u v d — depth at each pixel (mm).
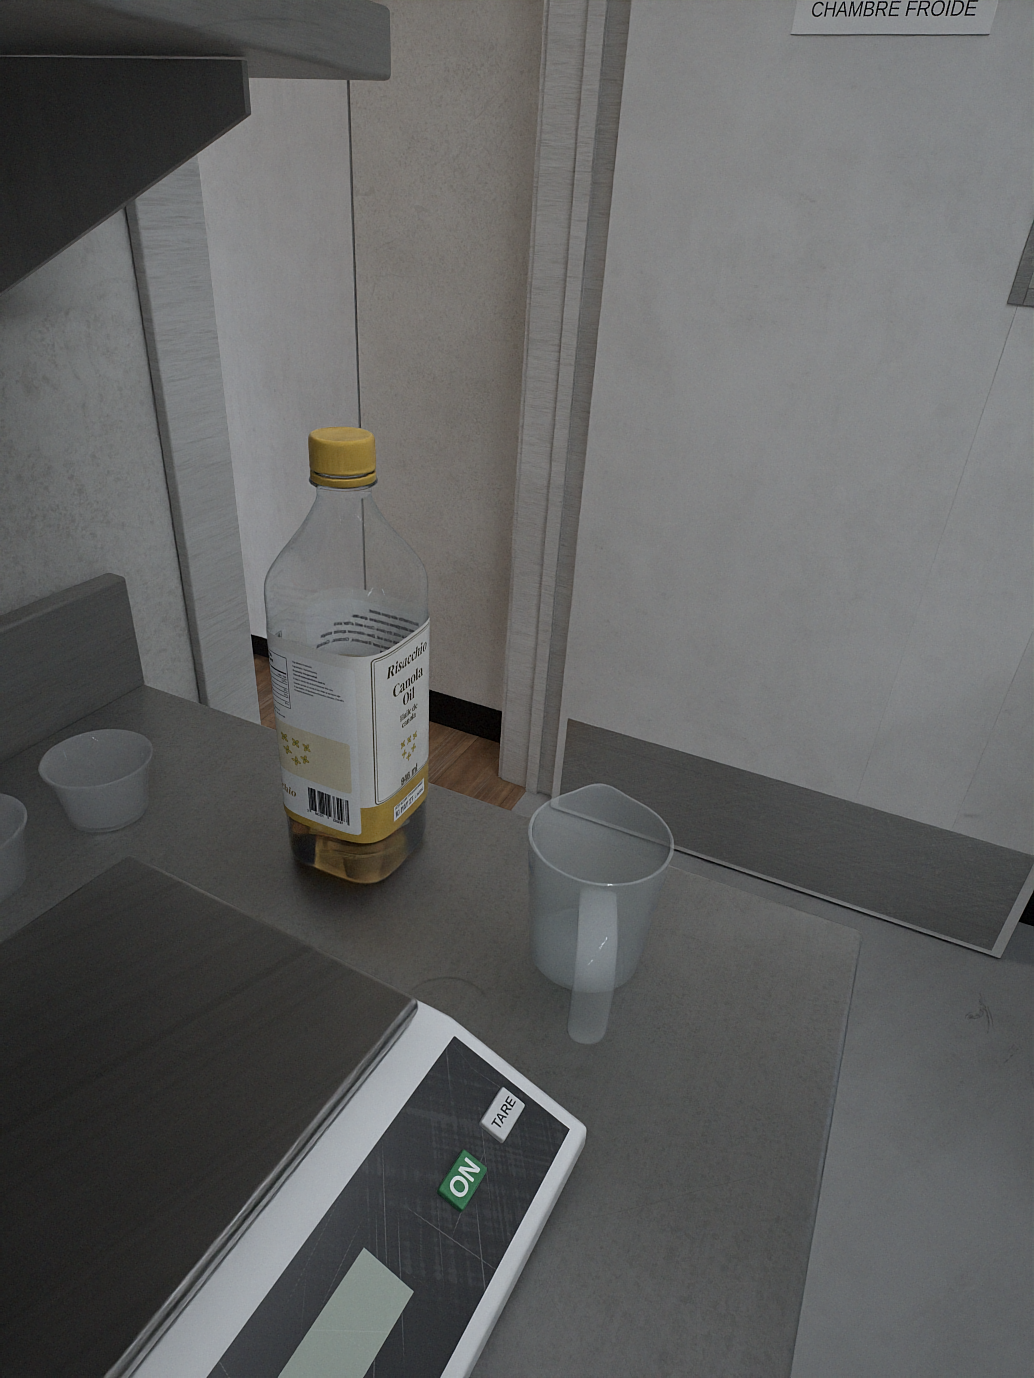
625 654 1793
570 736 1948
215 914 429
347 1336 300
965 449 1360
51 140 441
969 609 1463
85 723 683
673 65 1301
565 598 1854
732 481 1540
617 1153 403
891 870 1748
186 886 444
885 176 1250
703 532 1604
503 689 2046
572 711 1916
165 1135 329
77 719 684
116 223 624
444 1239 334
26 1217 301
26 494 616
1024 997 1658
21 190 463
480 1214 346
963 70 1163
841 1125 1403
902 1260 1227
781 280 1366
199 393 721
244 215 1945
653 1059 448
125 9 297
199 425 730
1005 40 1132
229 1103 342
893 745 1629
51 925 416
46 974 391
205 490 756
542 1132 379
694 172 1352
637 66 1322
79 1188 311
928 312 1301
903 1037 1560
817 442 1450
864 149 1247
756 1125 419
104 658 693
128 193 435
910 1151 1371
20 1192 308
